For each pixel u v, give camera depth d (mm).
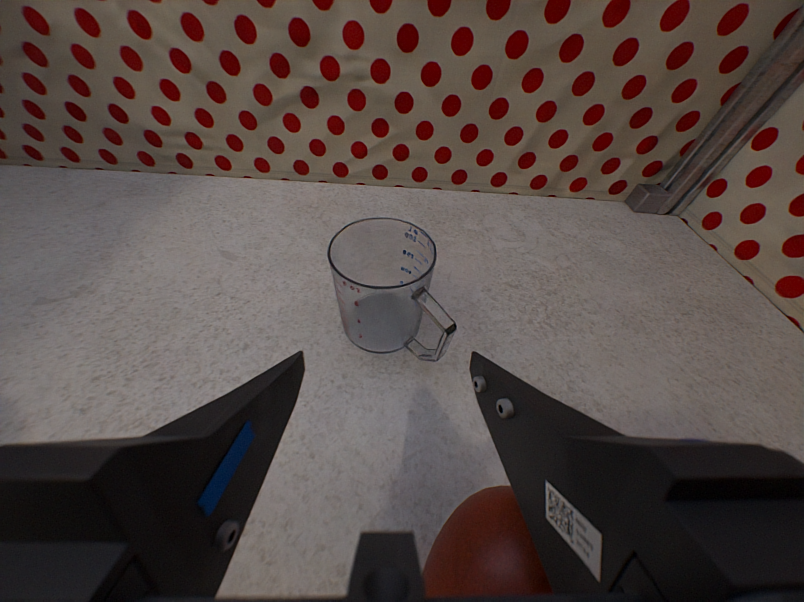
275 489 154
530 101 297
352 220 324
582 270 282
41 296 235
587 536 62
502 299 252
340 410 183
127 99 316
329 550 138
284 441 170
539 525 79
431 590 104
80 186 353
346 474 160
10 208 317
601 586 58
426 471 162
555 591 73
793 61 238
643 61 267
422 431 176
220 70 291
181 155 362
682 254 306
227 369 199
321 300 244
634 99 290
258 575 131
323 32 264
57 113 330
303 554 137
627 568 52
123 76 299
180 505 60
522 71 278
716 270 290
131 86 306
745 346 228
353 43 269
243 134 339
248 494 84
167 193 349
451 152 342
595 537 59
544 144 329
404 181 373
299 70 288
